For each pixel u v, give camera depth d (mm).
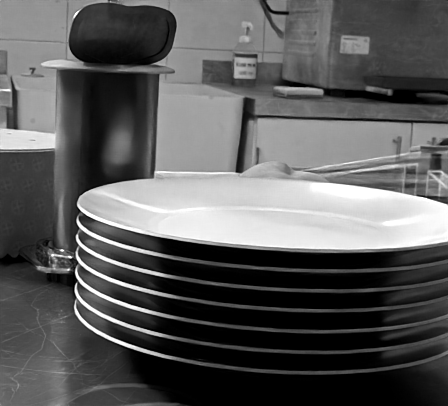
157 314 433
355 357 484
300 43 2882
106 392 444
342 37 2653
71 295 599
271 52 3109
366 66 2683
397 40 2689
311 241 491
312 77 2786
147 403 434
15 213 674
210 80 3064
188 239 420
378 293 436
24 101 2365
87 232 467
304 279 434
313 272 414
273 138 2493
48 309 568
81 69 587
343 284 465
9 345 501
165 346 482
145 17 612
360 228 531
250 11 3071
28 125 2377
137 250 435
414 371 495
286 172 651
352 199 579
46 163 684
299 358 451
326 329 465
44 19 2938
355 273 421
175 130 2458
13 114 2815
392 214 550
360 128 2540
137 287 438
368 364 464
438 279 459
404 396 459
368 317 489
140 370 475
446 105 2587
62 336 520
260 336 444
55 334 523
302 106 2485
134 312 497
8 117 2965
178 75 3057
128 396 441
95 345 509
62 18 2949
